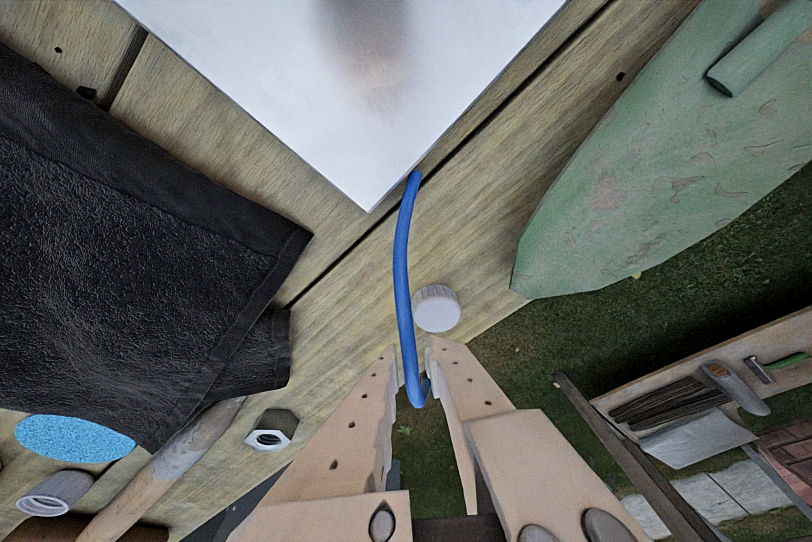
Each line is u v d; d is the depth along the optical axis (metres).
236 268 0.129
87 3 0.093
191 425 0.173
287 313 0.145
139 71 0.101
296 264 0.140
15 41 0.097
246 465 0.225
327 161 0.102
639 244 0.115
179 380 0.140
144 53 0.099
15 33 0.096
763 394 1.219
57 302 0.116
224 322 0.130
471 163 0.120
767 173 0.101
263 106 0.093
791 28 0.096
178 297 0.124
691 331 1.316
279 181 0.120
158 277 0.121
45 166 0.106
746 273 1.172
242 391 0.161
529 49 0.102
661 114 0.108
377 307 0.156
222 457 0.218
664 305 1.232
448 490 1.956
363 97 0.093
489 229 0.136
